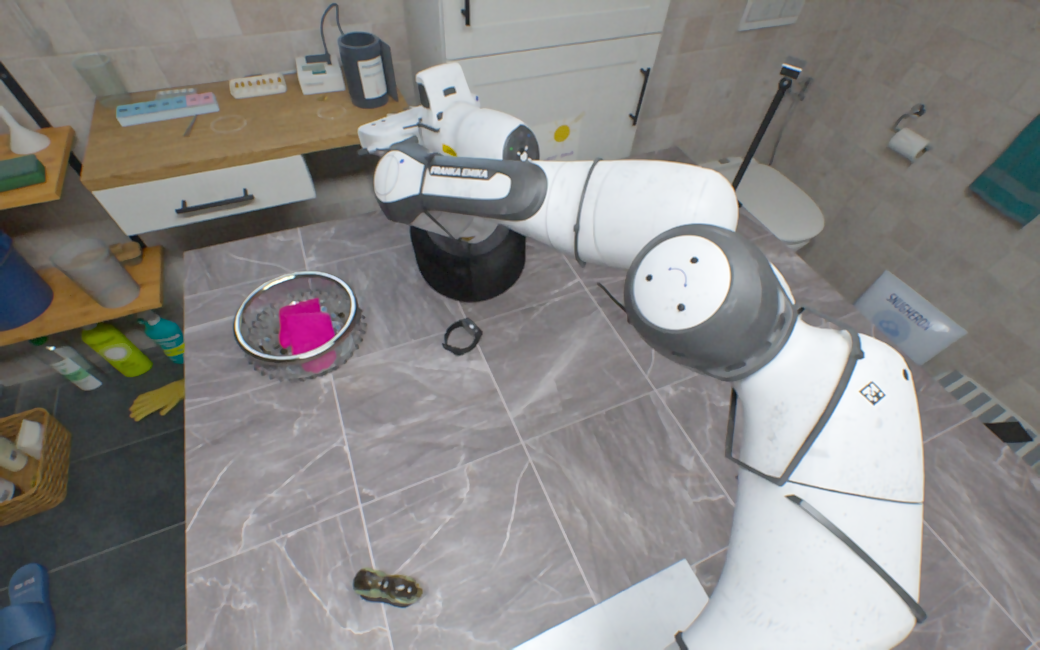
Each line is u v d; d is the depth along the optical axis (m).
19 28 0.985
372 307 0.983
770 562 0.300
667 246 0.332
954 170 1.549
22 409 1.549
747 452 0.339
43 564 1.280
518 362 0.918
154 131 1.043
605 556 0.711
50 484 1.336
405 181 0.538
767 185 1.775
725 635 0.306
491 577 0.685
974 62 1.424
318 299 0.960
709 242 0.316
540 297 1.026
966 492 0.805
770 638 0.287
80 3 0.993
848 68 1.751
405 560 0.693
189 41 1.115
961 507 0.788
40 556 1.292
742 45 1.559
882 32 1.619
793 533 0.294
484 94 1.143
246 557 0.684
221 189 1.055
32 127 1.114
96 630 1.197
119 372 1.652
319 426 0.814
